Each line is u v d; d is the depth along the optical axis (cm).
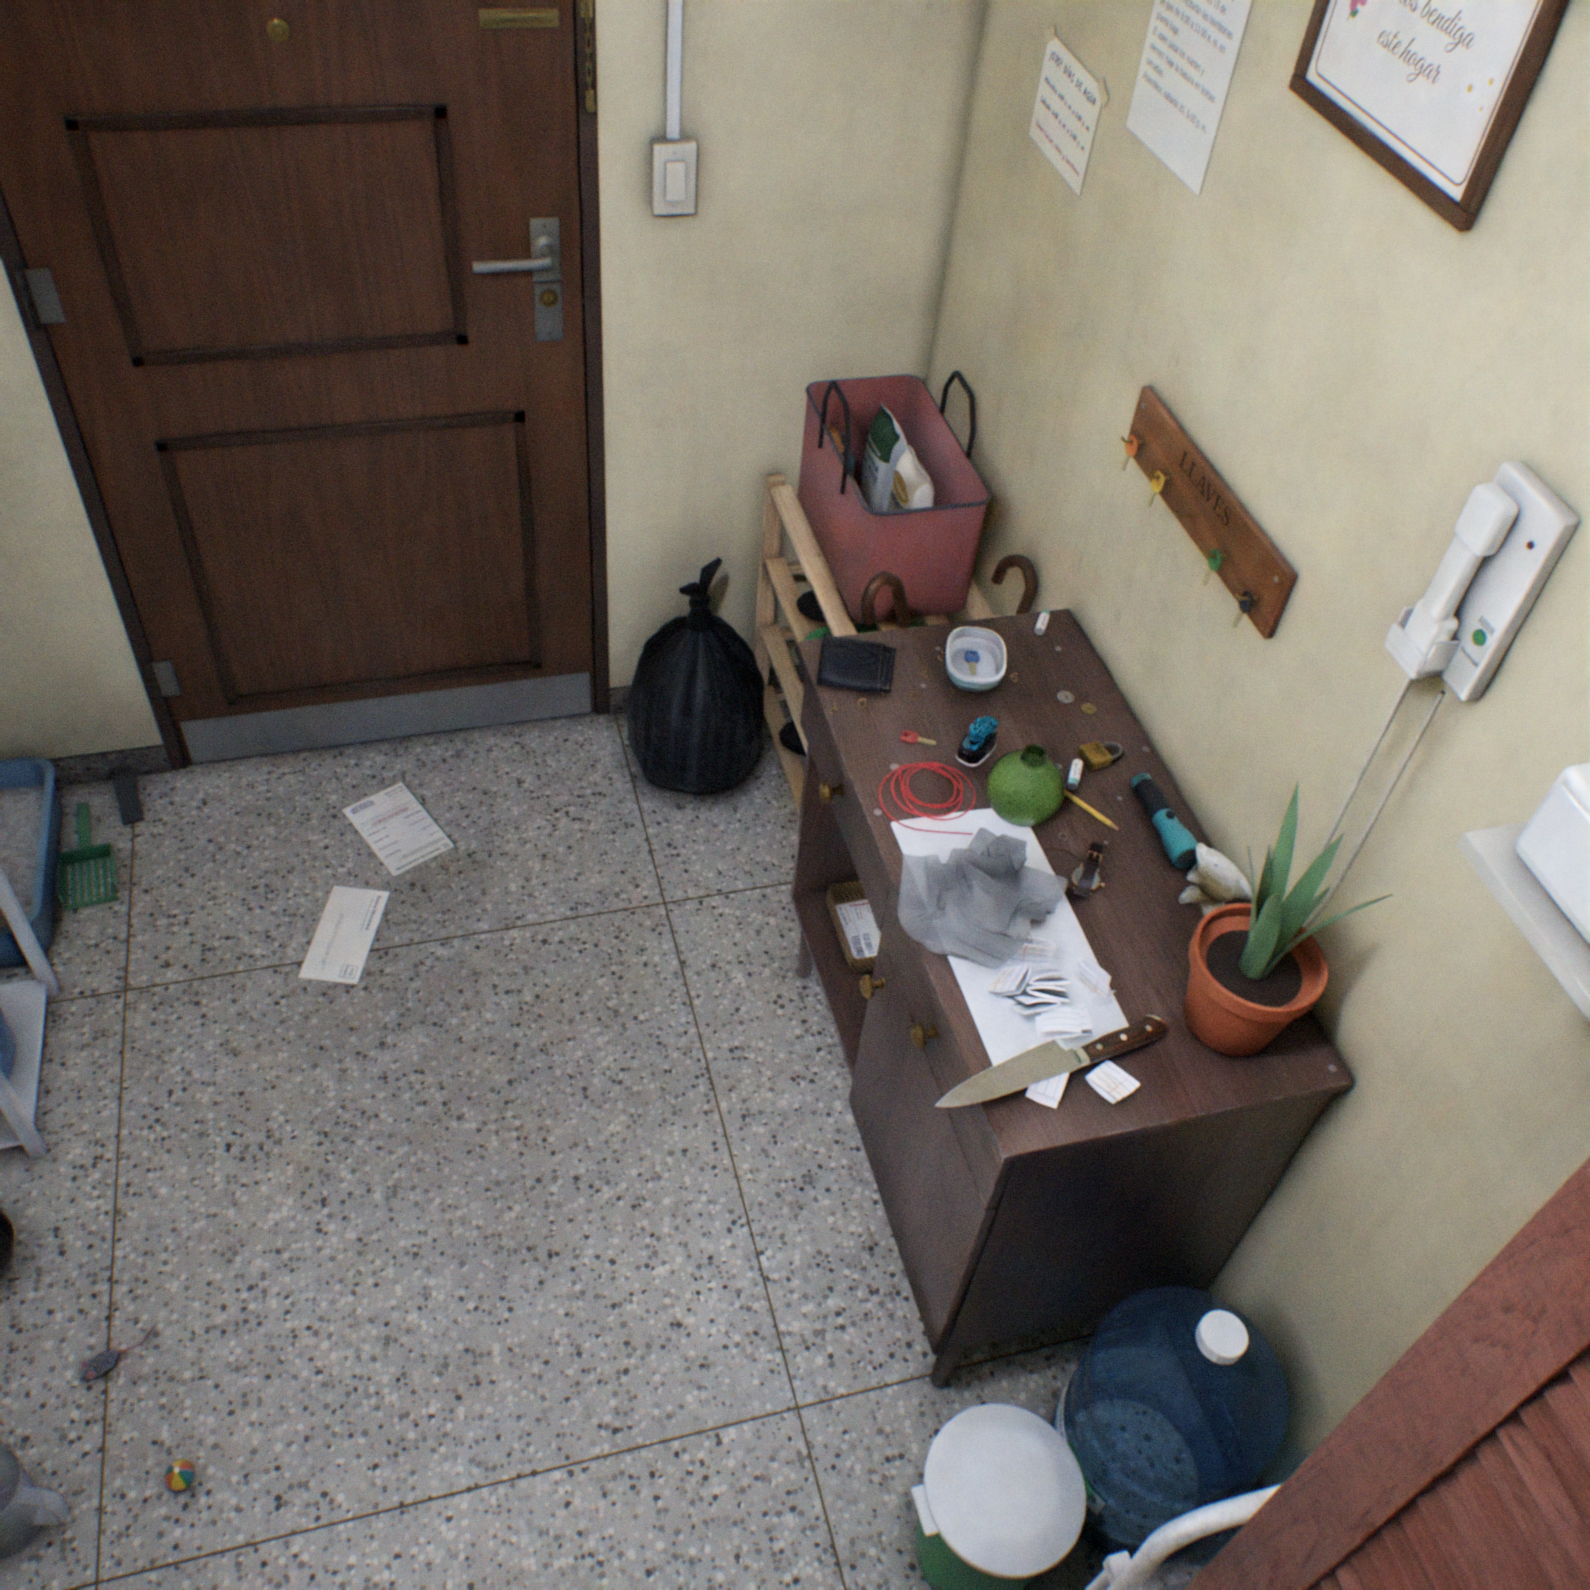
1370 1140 172.9
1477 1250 156.7
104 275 225.8
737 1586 203.5
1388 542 154.7
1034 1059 169.3
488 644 298.7
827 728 210.1
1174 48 180.7
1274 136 164.0
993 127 235.1
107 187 216.8
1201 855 183.9
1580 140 123.3
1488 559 137.6
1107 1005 178.2
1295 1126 182.2
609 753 313.2
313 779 301.6
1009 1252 187.2
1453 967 154.0
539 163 231.0
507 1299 229.2
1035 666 221.0
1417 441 148.1
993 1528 184.9
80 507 252.8
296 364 244.4
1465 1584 77.0
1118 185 199.1
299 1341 222.3
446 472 267.0
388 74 215.8
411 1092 253.1
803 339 266.7
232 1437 212.1
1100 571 220.3
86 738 288.9
